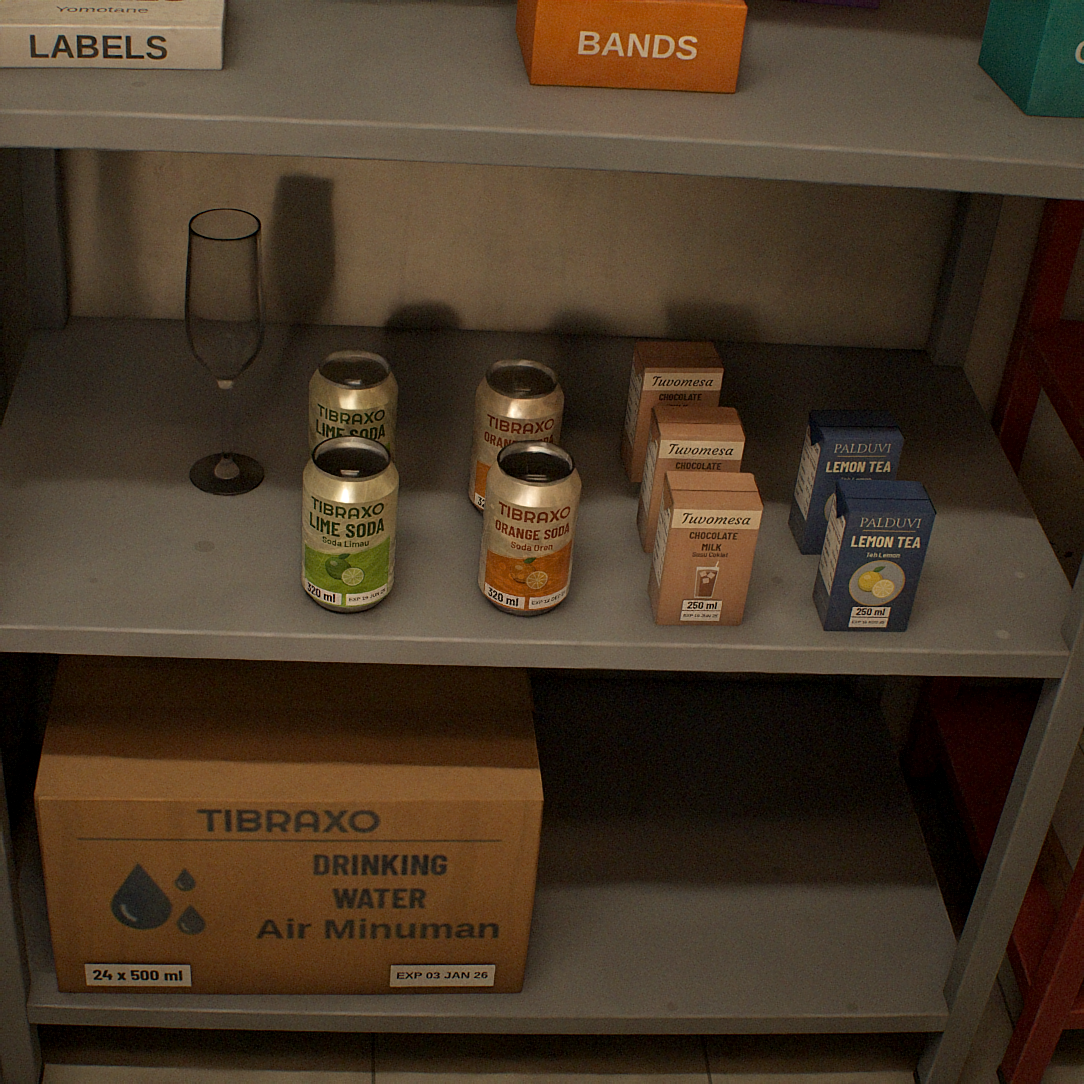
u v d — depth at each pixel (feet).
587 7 3.618
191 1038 5.288
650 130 3.557
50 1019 4.896
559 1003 5.033
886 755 5.998
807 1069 5.377
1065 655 4.356
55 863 4.615
